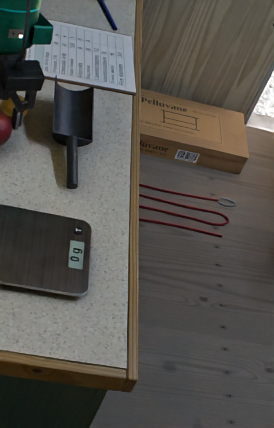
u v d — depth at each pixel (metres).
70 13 1.822
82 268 1.303
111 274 1.341
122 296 1.318
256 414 2.362
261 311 2.652
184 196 2.896
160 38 2.968
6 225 1.305
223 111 3.166
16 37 1.285
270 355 2.537
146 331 2.423
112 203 1.455
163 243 2.699
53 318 1.237
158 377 2.325
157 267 2.616
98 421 2.152
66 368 1.185
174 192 2.876
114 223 1.423
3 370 1.173
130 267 1.367
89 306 1.279
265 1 2.879
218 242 2.799
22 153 1.456
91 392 1.275
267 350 2.547
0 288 1.237
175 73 3.098
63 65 1.671
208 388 2.363
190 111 3.086
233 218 2.911
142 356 2.355
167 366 2.363
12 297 1.235
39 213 1.349
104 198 1.456
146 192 2.837
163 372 2.343
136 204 1.476
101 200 1.450
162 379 2.325
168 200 2.851
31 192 1.399
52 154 1.484
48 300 1.257
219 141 3.024
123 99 1.673
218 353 2.467
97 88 1.666
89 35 1.780
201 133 3.017
